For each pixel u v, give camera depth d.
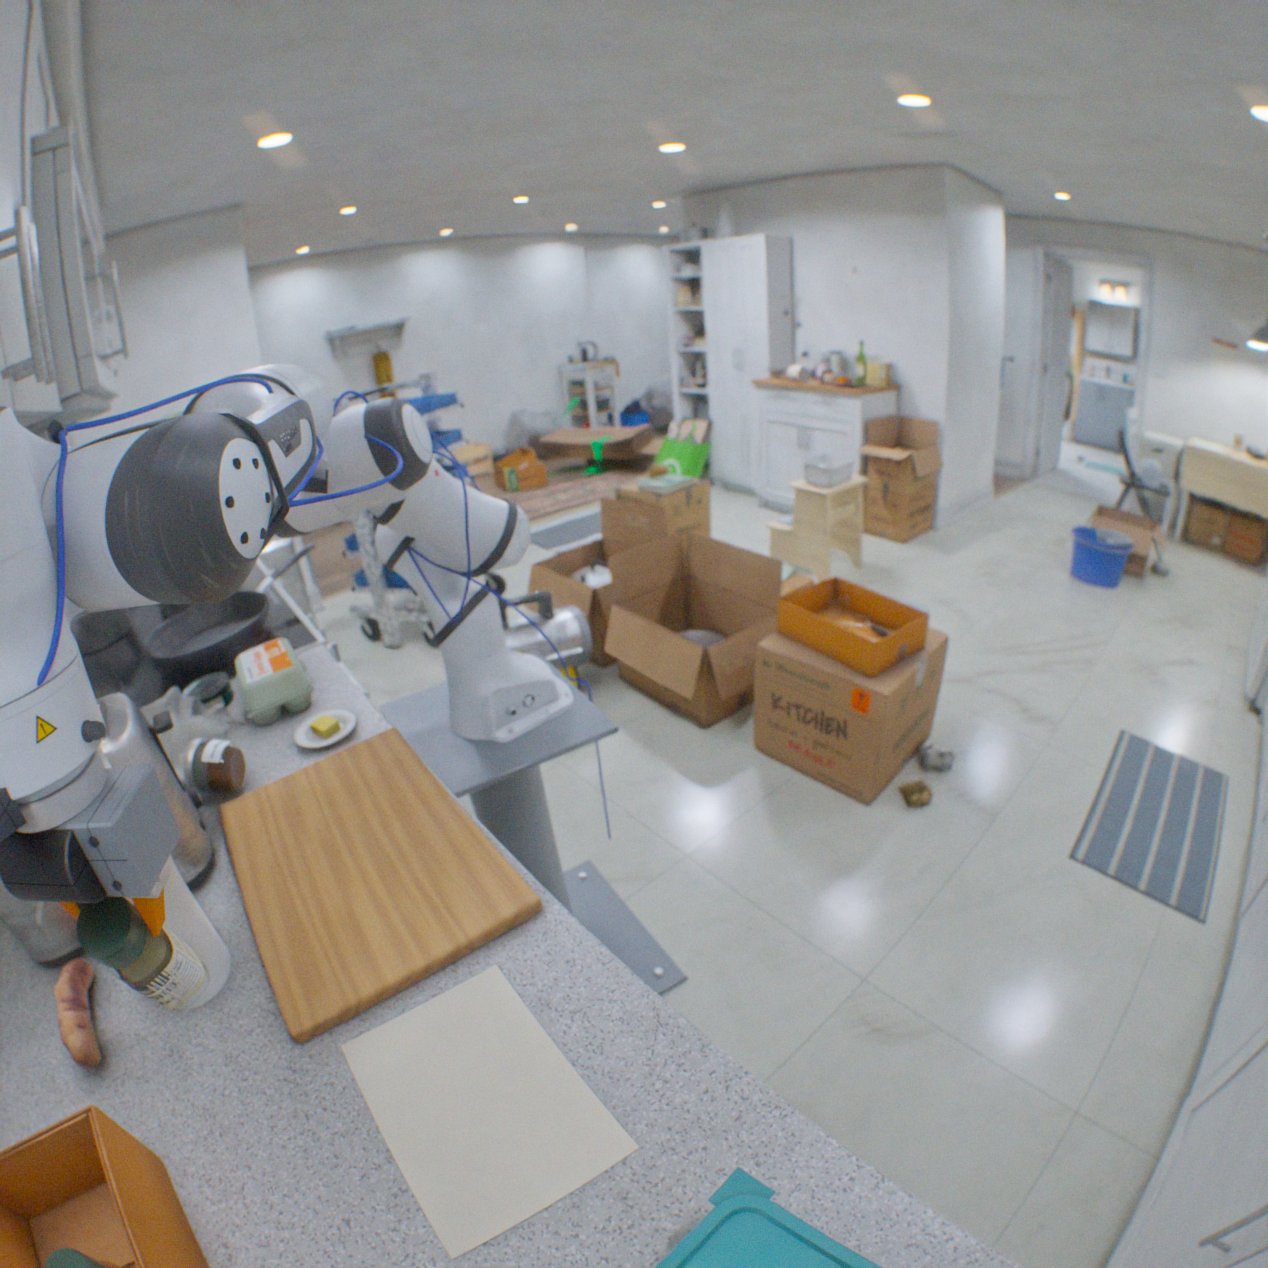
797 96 1.963
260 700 0.817
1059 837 1.670
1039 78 1.347
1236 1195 0.427
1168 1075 0.971
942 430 3.639
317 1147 0.355
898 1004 1.313
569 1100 0.399
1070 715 2.165
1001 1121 1.012
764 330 3.966
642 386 7.351
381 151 2.206
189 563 0.261
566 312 6.229
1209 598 2.930
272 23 0.884
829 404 3.678
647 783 2.079
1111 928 1.361
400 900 0.549
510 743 1.068
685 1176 0.345
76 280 0.574
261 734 0.827
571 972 0.499
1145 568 3.136
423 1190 0.334
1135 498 4.283
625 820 1.939
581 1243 0.306
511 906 0.541
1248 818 1.550
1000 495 4.607
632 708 2.451
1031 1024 1.192
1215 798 1.660
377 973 0.479
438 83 1.583
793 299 4.014
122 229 1.980
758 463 4.289
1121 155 1.881
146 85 0.912
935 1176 0.944
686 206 4.266
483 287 5.537
